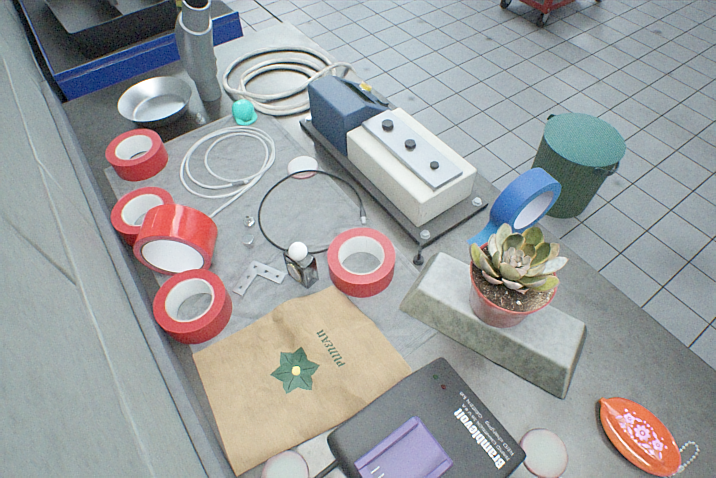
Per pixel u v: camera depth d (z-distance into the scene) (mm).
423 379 514
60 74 961
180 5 1153
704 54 2640
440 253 631
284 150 831
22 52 899
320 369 566
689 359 577
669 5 3026
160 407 434
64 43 1059
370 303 635
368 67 2561
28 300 273
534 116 2279
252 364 579
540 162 1754
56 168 594
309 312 589
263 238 707
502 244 523
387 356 584
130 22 1006
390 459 445
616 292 640
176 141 853
